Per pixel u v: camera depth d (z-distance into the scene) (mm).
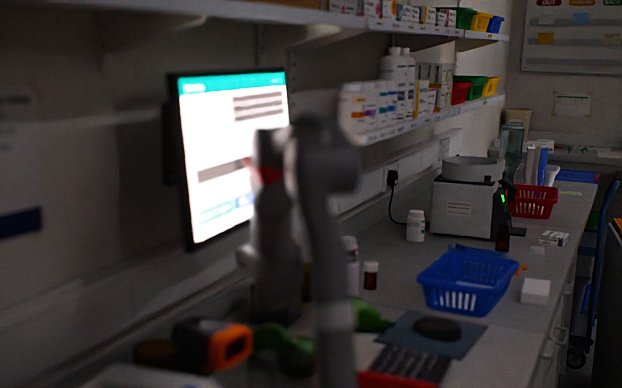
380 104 1815
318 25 1550
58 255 1113
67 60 1087
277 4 1214
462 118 3613
